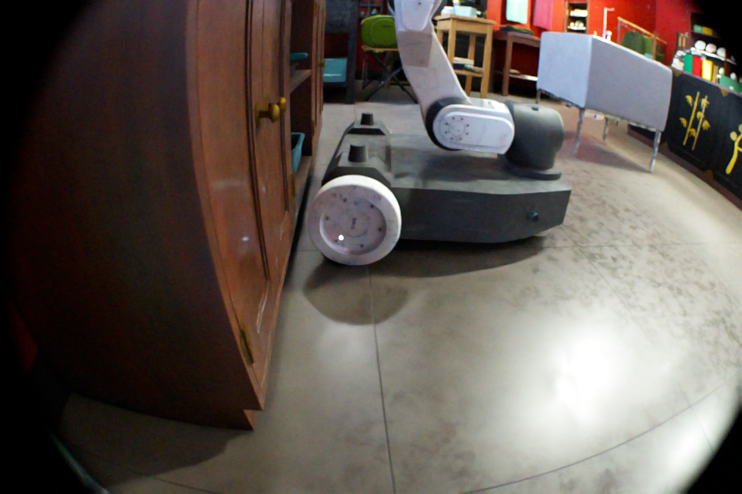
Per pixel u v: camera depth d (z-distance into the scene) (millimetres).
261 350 440
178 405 408
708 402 431
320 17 1144
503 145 854
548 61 1936
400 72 3463
